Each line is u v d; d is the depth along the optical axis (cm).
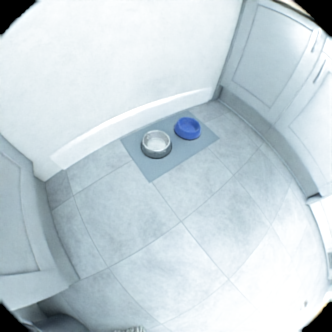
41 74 16.5
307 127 34.1
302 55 14.7
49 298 17.9
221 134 65.2
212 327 20.1
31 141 28.3
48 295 9.1
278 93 40.2
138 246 38.3
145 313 25.0
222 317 22.8
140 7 15.0
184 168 53.6
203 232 41.8
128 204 45.0
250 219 44.2
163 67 41.7
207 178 52.1
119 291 29.0
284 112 42.6
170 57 38.7
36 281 9.3
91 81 30.4
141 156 54.5
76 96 30.9
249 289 28.8
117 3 10.9
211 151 58.9
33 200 25.8
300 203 47.8
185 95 62.8
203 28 29.6
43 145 33.7
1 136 15.3
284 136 49.4
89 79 29.3
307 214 44.1
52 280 14.1
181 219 43.8
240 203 47.5
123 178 49.6
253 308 22.5
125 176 50.1
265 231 41.4
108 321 20.2
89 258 33.7
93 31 16.4
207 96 74.6
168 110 65.3
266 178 54.2
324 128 24.4
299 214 44.5
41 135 30.5
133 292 29.5
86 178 48.3
